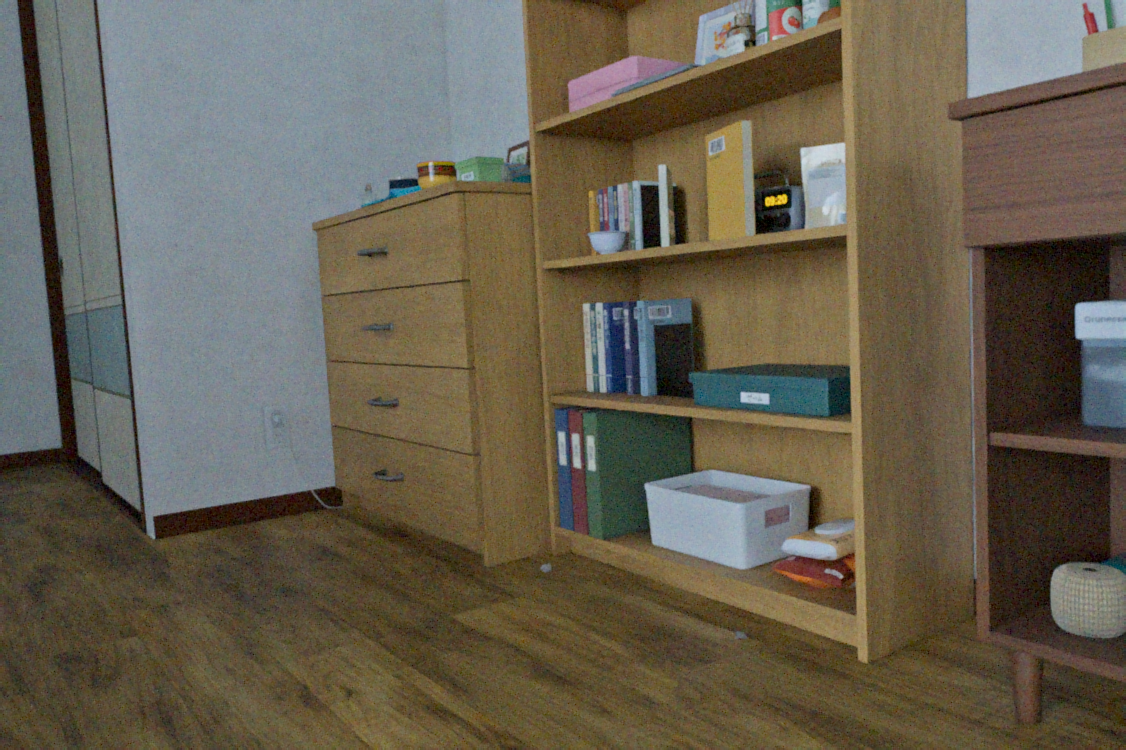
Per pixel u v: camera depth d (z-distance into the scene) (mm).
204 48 2303
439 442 1962
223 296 2352
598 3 1931
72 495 2944
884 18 1260
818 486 1672
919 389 1342
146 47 2224
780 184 1680
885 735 1082
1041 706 1135
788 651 1350
